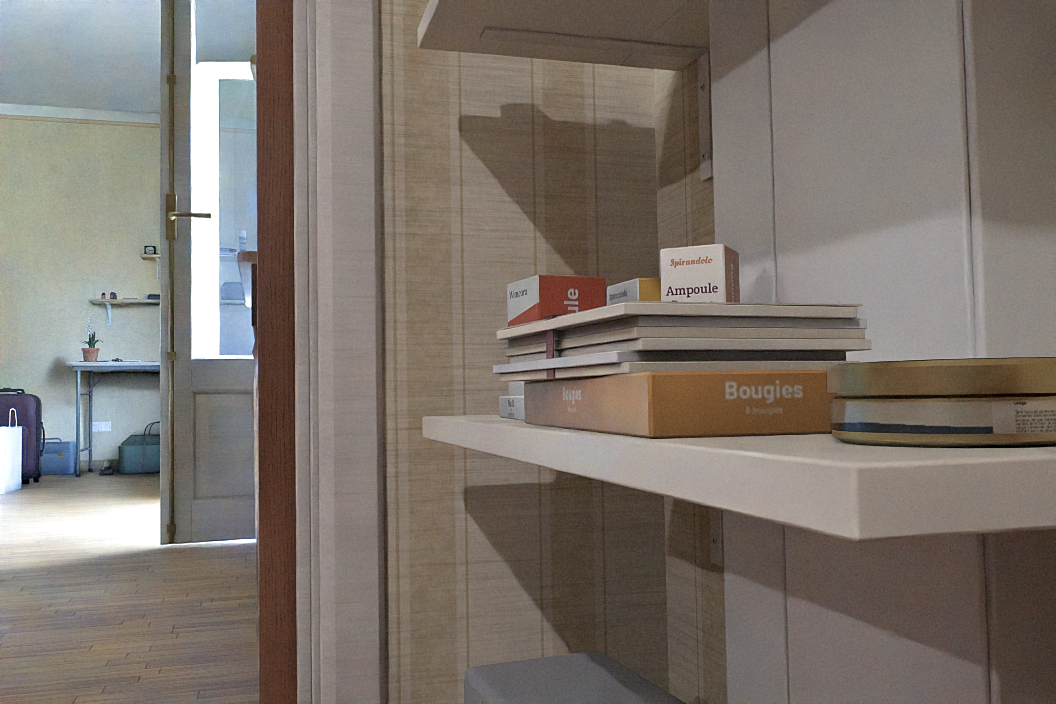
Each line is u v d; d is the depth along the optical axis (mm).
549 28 738
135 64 5510
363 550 790
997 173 423
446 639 818
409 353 822
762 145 592
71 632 1855
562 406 438
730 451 259
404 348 821
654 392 324
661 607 876
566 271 866
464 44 768
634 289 747
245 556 2719
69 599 2167
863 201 492
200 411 2968
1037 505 217
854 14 499
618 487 870
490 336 843
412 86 835
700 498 276
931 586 443
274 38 914
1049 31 435
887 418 257
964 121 424
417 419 821
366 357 799
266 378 897
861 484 205
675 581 859
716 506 266
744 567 616
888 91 472
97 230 6306
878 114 480
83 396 6231
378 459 799
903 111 461
